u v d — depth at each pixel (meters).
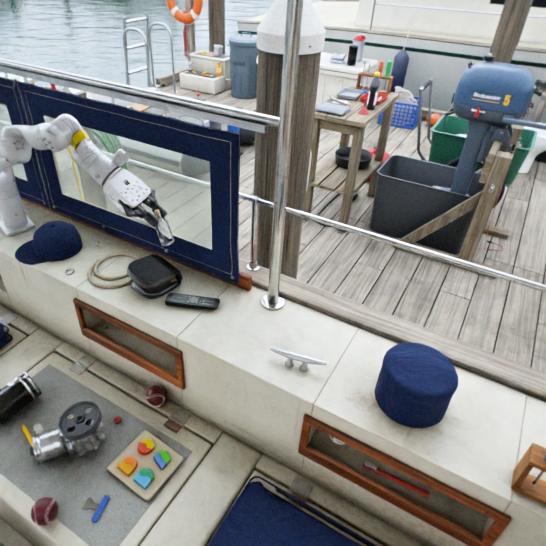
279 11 1.635
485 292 2.950
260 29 1.691
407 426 1.211
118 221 1.837
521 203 3.920
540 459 1.014
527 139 3.649
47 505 1.306
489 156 2.709
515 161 3.386
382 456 1.201
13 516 1.602
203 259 1.679
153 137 1.505
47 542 1.499
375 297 2.895
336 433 1.255
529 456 1.029
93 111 1.594
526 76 2.631
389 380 1.188
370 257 3.245
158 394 1.626
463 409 1.256
